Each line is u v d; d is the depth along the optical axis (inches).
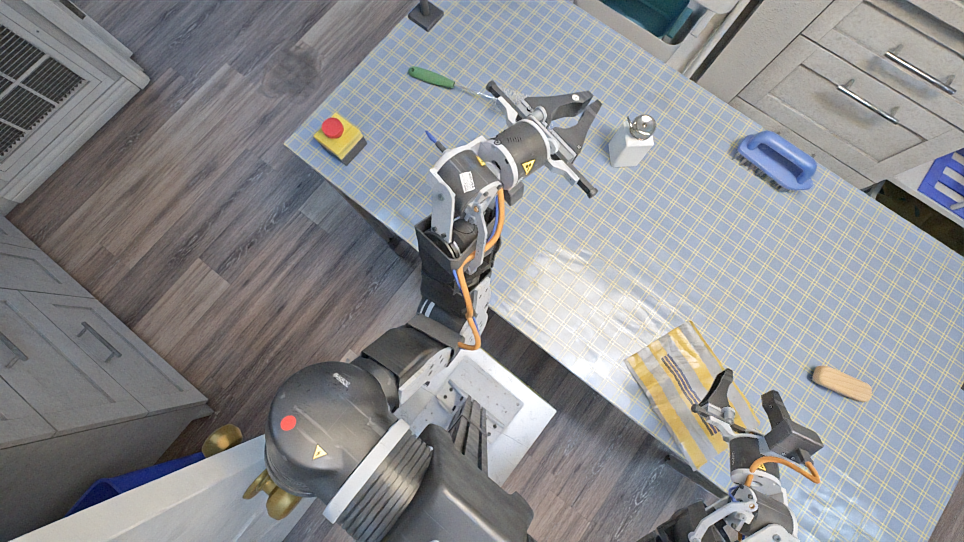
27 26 53.51
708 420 22.37
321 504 56.72
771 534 18.28
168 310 62.00
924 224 60.07
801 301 30.91
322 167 33.01
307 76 69.88
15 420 34.06
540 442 58.35
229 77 69.85
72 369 43.85
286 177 66.27
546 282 31.17
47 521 42.66
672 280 31.21
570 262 31.48
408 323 20.07
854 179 49.14
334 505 13.07
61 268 59.04
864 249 31.71
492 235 17.12
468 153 15.51
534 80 34.59
